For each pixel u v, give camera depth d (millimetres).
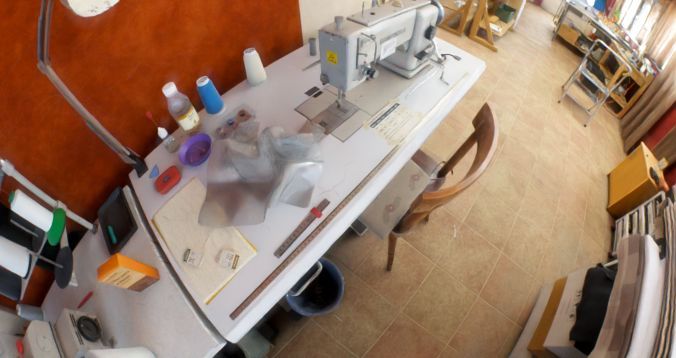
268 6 707
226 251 439
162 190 485
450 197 499
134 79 491
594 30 3344
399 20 516
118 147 434
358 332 1022
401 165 577
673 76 785
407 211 848
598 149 1694
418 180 848
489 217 1324
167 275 407
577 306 609
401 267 1183
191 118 542
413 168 861
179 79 627
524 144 1628
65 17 195
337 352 970
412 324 1041
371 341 1001
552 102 1968
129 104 519
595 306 532
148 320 352
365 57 505
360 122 618
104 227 431
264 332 945
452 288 1126
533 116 1811
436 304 1088
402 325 1039
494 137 575
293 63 751
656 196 802
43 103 252
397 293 1118
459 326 1027
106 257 403
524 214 1334
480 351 951
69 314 235
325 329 1025
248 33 727
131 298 368
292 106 644
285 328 1016
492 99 1868
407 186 831
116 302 355
